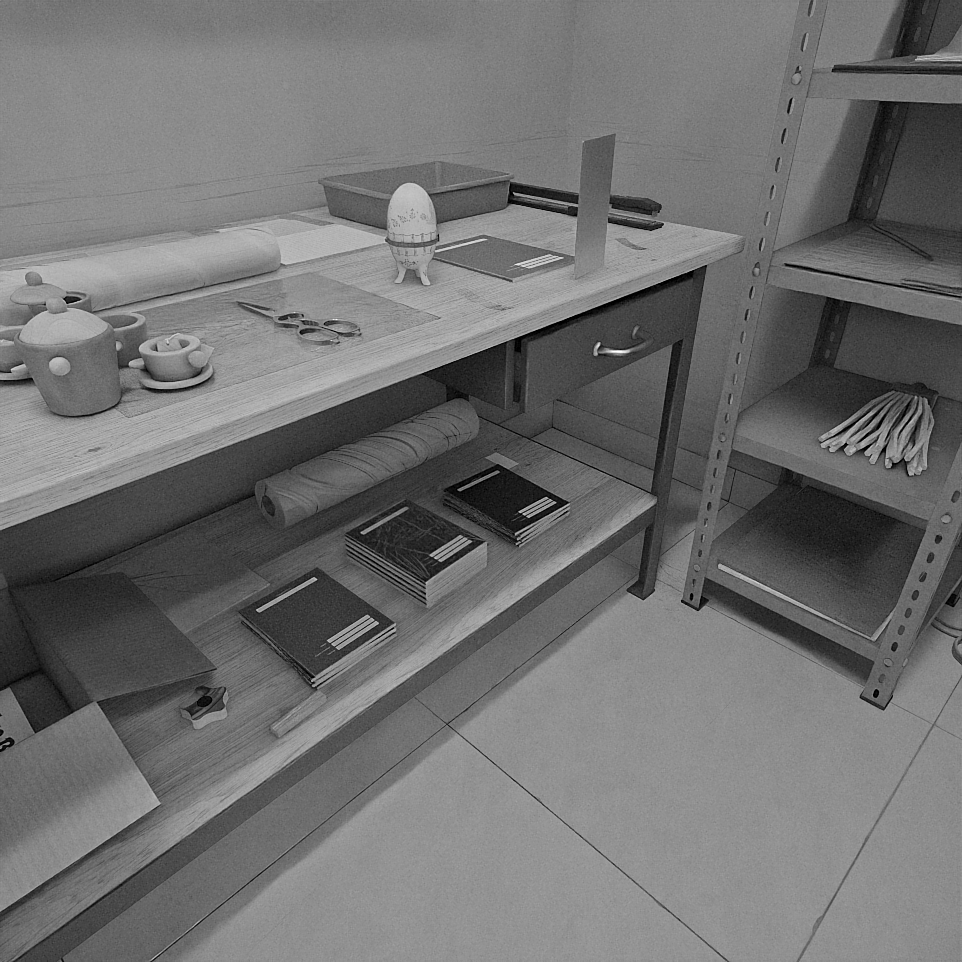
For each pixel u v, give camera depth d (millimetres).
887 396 1377
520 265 1038
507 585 1240
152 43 1115
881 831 1130
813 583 1408
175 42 1136
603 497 1474
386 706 1044
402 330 831
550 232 1226
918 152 1340
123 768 785
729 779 1201
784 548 1502
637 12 1599
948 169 1319
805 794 1180
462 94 1553
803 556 1479
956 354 1417
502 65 1601
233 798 901
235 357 760
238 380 711
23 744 779
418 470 1562
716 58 1520
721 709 1323
